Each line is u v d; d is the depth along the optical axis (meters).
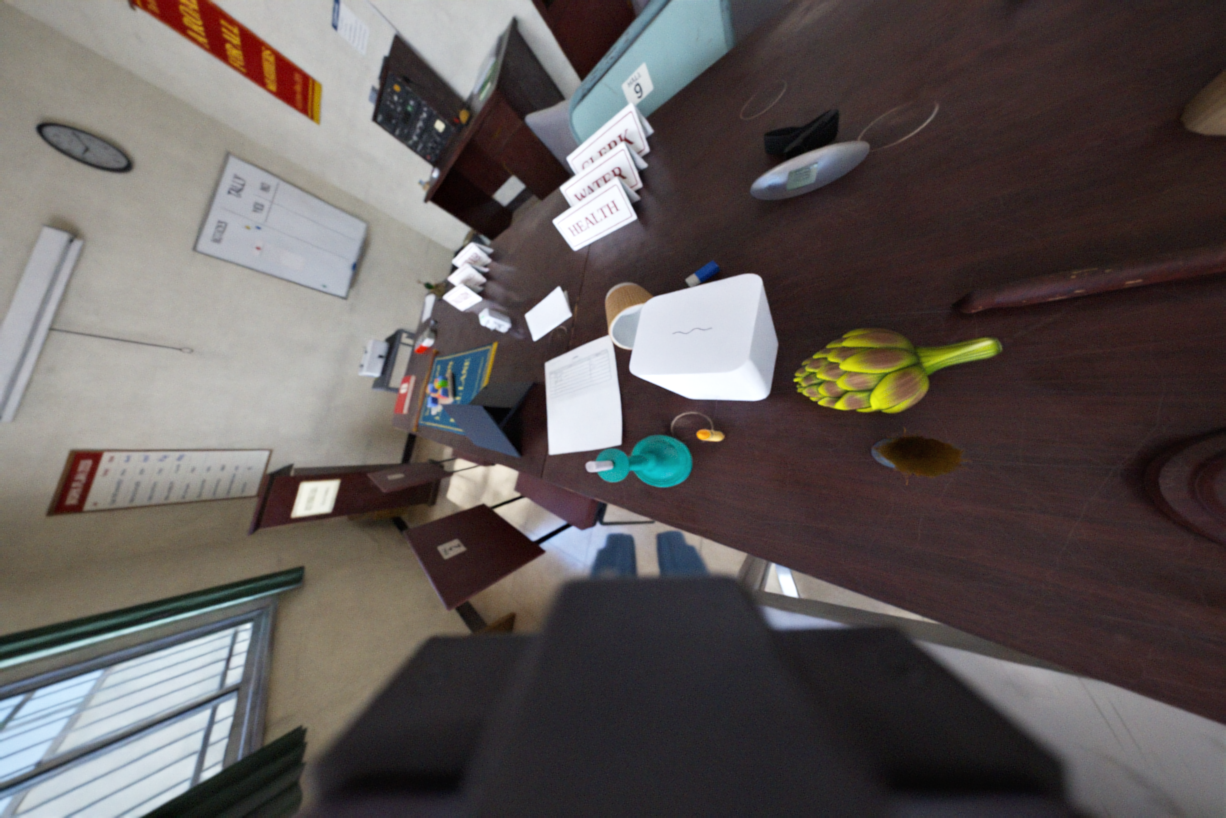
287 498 1.929
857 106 0.302
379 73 1.669
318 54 1.717
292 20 1.573
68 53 1.764
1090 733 0.227
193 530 2.298
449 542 0.712
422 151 2.047
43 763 0.987
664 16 0.539
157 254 2.062
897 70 0.284
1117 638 0.159
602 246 0.553
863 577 0.229
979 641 0.285
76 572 1.858
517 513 1.792
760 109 0.380
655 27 0.553
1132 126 0.189
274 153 2.444
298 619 1.661
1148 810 0.208
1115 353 0.177
